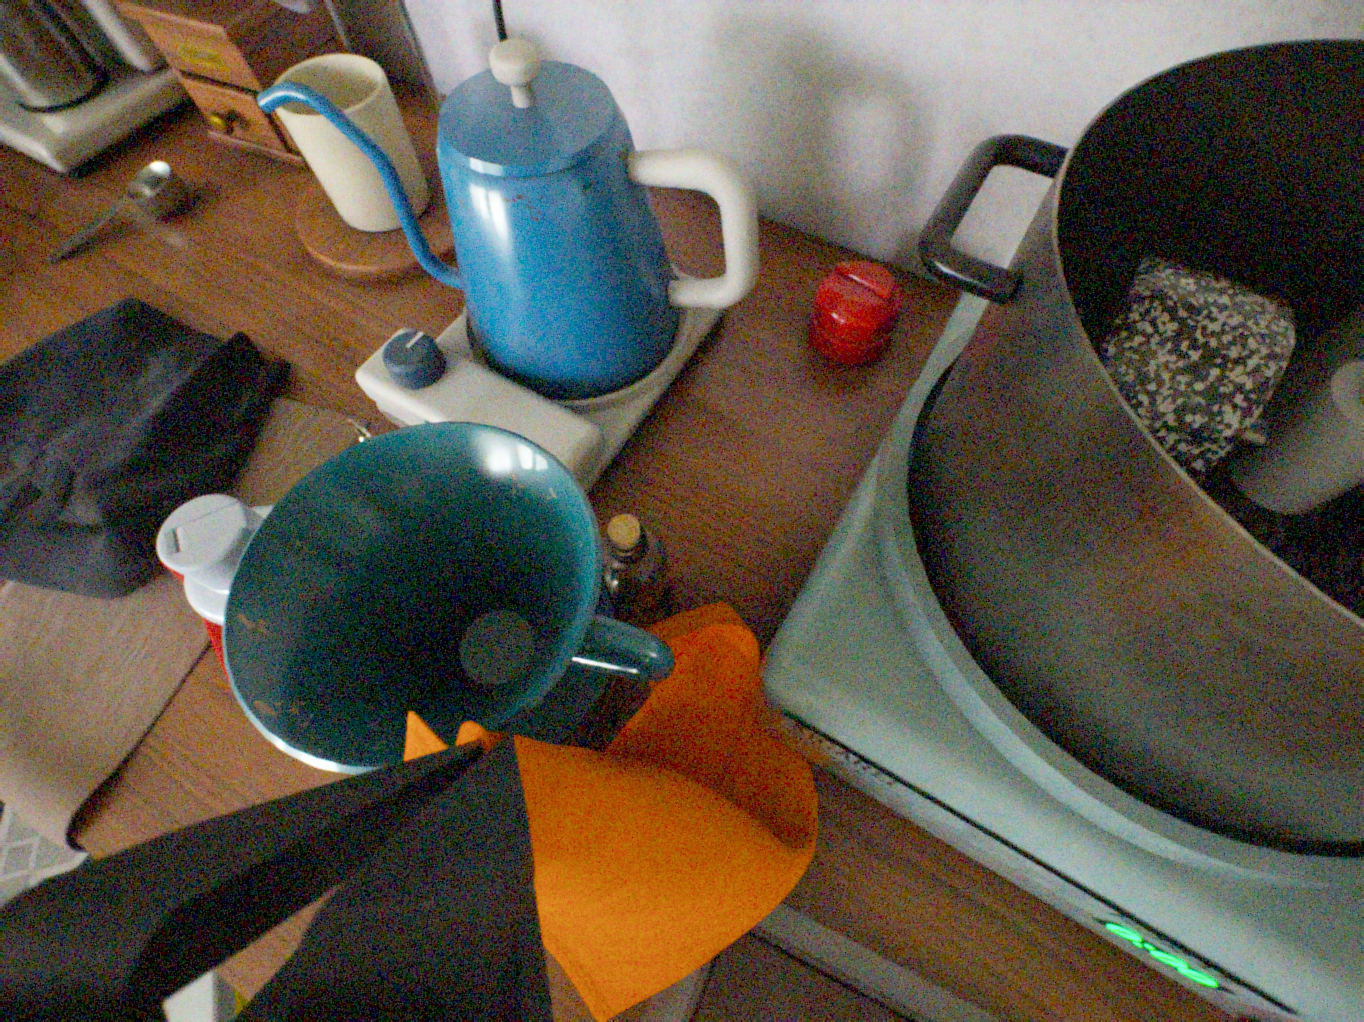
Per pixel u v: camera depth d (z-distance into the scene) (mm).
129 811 326
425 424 211
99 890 67
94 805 327
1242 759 168
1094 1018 283
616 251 344
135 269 511
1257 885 215
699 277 500
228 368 435
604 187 317
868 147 440
